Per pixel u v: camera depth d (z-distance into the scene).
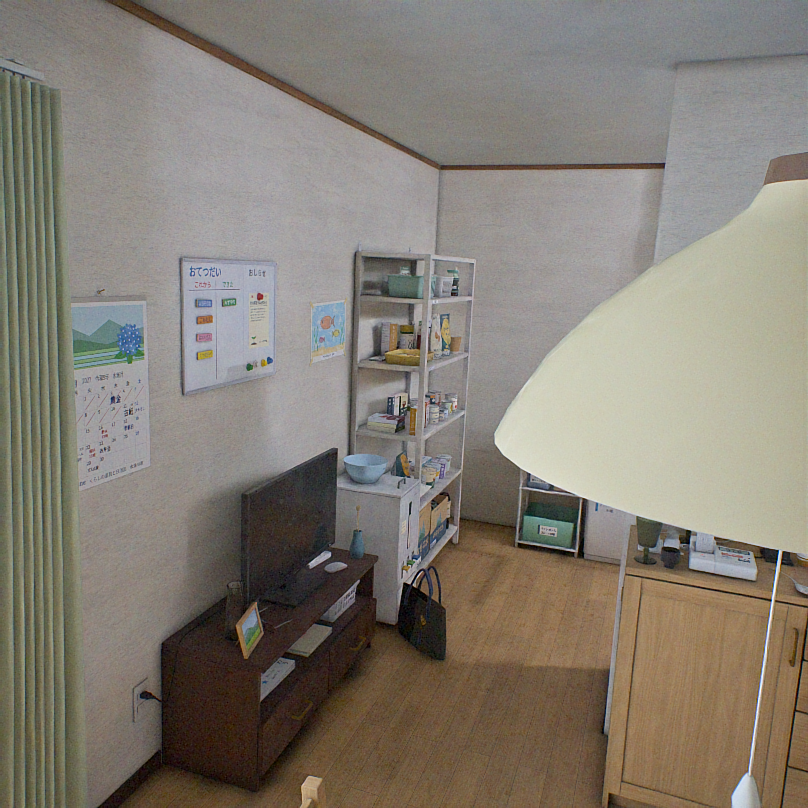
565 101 3.077
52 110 1.737
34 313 1.757
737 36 2.208
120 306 2.224
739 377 0.359
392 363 3.950
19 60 1.699
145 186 2.280
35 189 1.724
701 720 2.393
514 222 4.970
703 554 2.403
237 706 2.533
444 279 4.177
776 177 0.450
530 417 0.453
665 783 2.470
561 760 2.806
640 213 4.693
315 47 2.478
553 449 0.414
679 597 2.344
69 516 1.968
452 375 5.302
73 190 2.013
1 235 1.643
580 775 2.730
